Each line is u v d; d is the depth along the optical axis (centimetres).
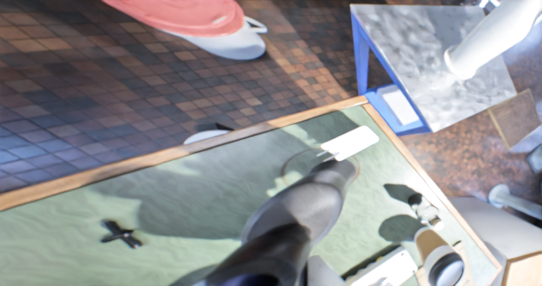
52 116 52.7
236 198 17.9
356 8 30.3
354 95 98.4
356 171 23.5
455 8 42.4
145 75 61.4
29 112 50.9
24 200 12.3
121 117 59.0
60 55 53.2
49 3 52.2
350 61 97.0
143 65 61.1
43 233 12.7
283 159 19.9
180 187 16.0
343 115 23.1
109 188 14.0
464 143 144.8
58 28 53.0
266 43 78.2
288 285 7.1
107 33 57.3
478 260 37.9
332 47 92.1
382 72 106.8
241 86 74.2
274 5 79.4
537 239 82.7
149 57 61.7
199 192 16.6
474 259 37.2
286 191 10.2
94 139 56.4
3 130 49.0
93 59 56.1
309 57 86.8
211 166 17.0
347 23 95.8
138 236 14.8
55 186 12.9
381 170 26.0
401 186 27.8
